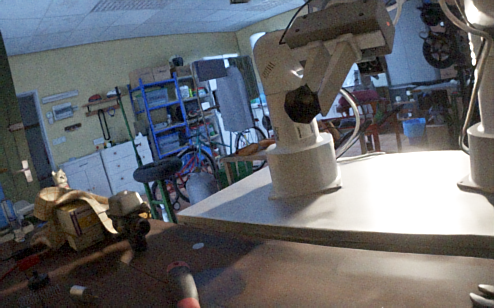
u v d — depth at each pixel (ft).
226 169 5.683
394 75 16.248
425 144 12.690
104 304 1.081
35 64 13.522
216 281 1.118
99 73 16.244
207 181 10.149
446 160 1.670
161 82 17.482
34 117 19.173
